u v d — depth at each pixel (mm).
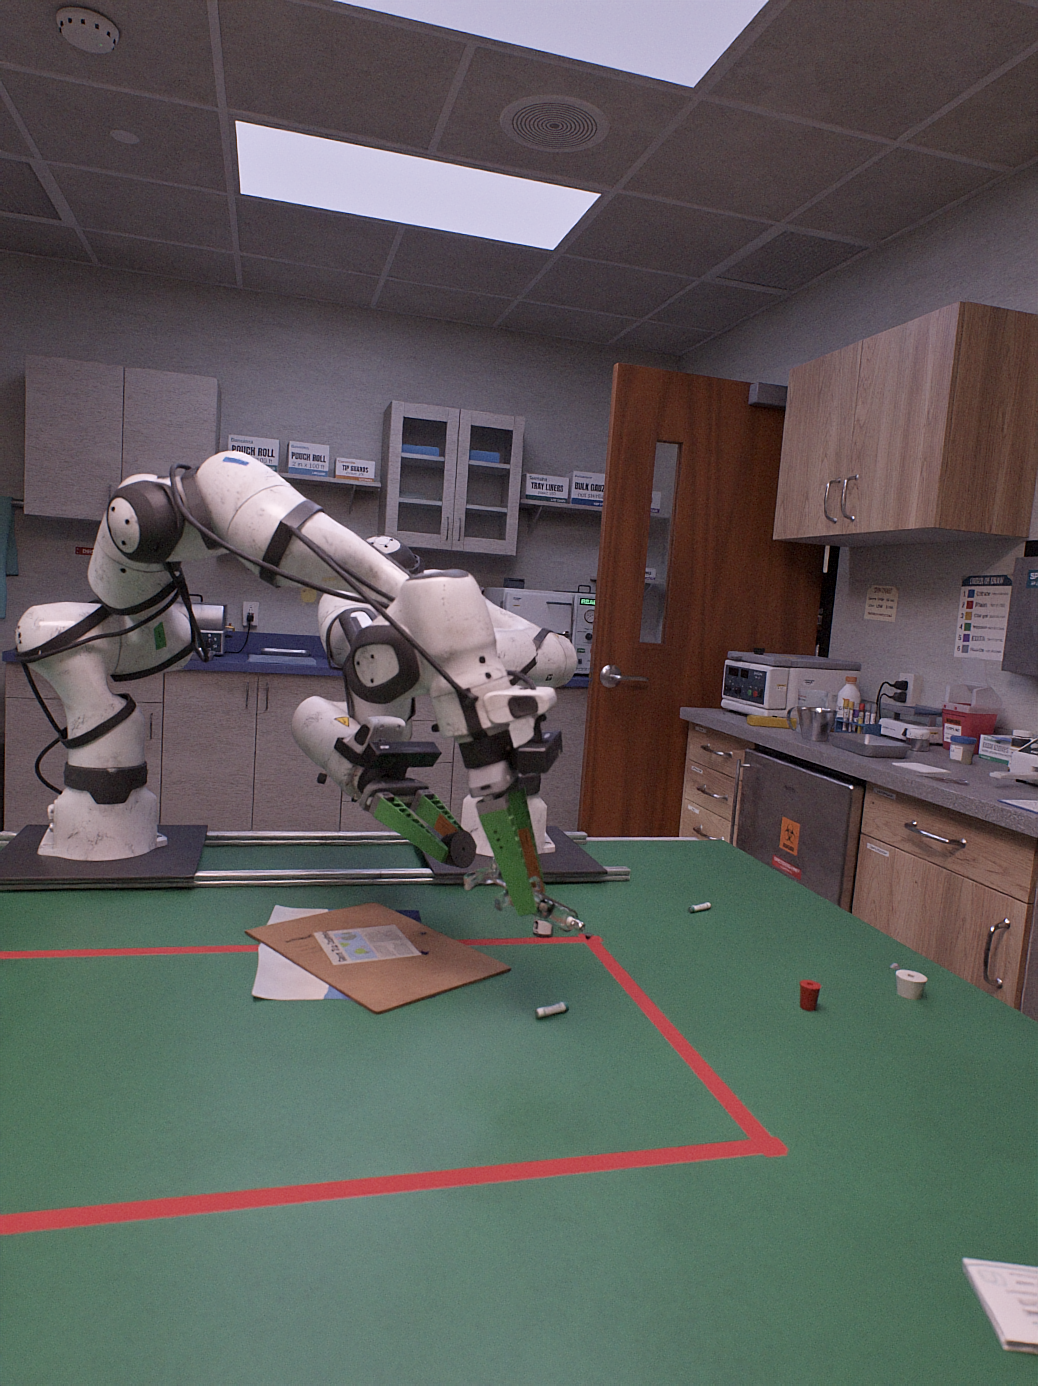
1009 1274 663
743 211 3092
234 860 1532
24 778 3762
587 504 4636
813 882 2470
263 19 2220
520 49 2249
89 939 1165
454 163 2871
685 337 4573
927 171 2731
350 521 4545
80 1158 733
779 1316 620
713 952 1272
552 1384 553
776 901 1520
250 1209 688
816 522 3044
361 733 1302
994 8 1995
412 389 4548
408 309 4439
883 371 2739
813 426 3083
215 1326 578
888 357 2719
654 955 1246
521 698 962
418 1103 846
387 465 4284
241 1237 658
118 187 3259
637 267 3658
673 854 1764
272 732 4005
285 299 4341
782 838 2624
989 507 2544
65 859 1392
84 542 4238
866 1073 962
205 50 2369
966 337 2459
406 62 2359
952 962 2023
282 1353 562
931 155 2636
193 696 3899
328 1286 618
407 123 2667
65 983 1038
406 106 2574
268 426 4390
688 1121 848
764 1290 643
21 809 3773
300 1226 674
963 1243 707
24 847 1436
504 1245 669
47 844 1435
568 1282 637
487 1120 827
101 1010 980
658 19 2103
